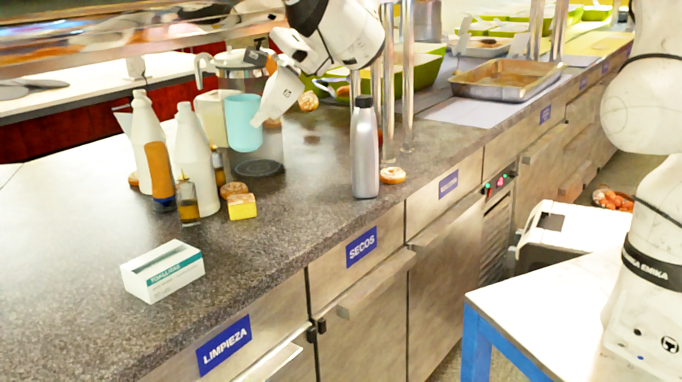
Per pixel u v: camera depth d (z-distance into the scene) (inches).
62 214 49.64
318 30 32.75
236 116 39.24
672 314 26.77
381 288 51.85
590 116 111.62
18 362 31.36
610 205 119.47
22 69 28.45
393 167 54.41
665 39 23.99
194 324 34.20
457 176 64.94
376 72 60.12
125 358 31.26
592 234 75.58
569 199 112.92
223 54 52.67
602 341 29.68
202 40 37.02
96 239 44.87
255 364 41.76
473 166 68.41
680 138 23.42
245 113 39.18
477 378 35.64
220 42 194.98
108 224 47.35
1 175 59.57
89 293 37.57
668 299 26.98
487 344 34.81
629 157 151.67
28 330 34.06
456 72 96.86
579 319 31.51
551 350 29.21
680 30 23.73
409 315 61.68
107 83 111.47
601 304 32.74
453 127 68.99
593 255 37.87
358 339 53.30
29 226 47.63
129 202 51.50
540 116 85.82
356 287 50.86
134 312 35.31
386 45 53.31
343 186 52.96
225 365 39.24
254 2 36.68
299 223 46.03
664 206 26.19
